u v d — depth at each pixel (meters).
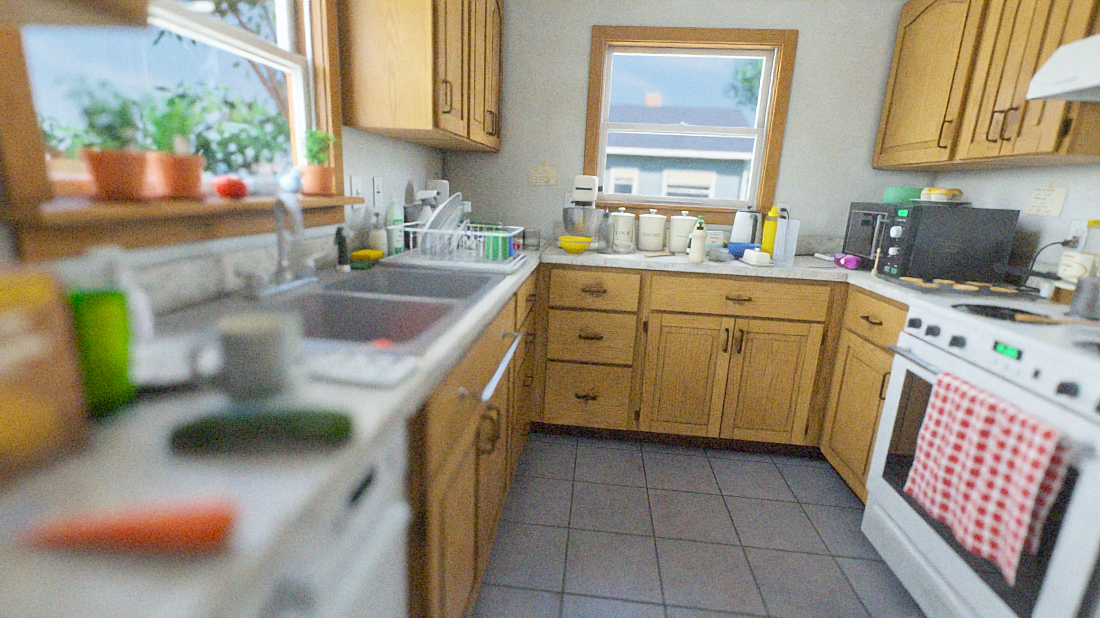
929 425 1.387
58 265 0.837
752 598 1.562
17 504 0.440
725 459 2.376
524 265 1.883
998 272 1.917
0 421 0.456
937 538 1.425
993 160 1.793
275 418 0.538
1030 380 1.174
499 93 2.596
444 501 0.993
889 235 2.038
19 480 0.473
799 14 2.456
